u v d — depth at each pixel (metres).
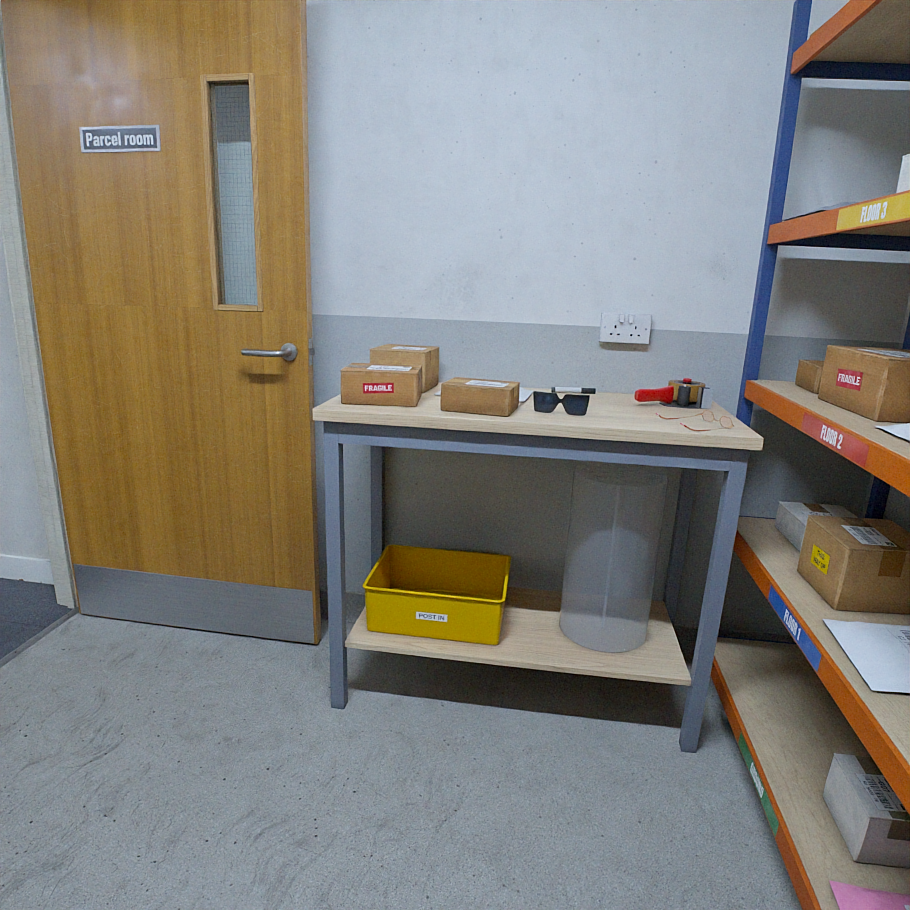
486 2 1.717
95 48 1.711
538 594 2.098
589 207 1.823
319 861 1.340
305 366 1.873
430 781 1.575
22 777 1.519
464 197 1.868
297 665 2.030
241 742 1.681
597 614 1.981
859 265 1.755
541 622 1.925
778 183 1.623
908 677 1.075
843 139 1.676
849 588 1.328
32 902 1.208
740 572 2.053
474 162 1.837
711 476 1.982
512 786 1.567
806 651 1.255
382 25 1.772
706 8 1.641
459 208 1.878
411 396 1.619
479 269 1.918
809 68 1.556
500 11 1.718
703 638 1.599
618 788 1.568
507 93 1.773
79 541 2.171
